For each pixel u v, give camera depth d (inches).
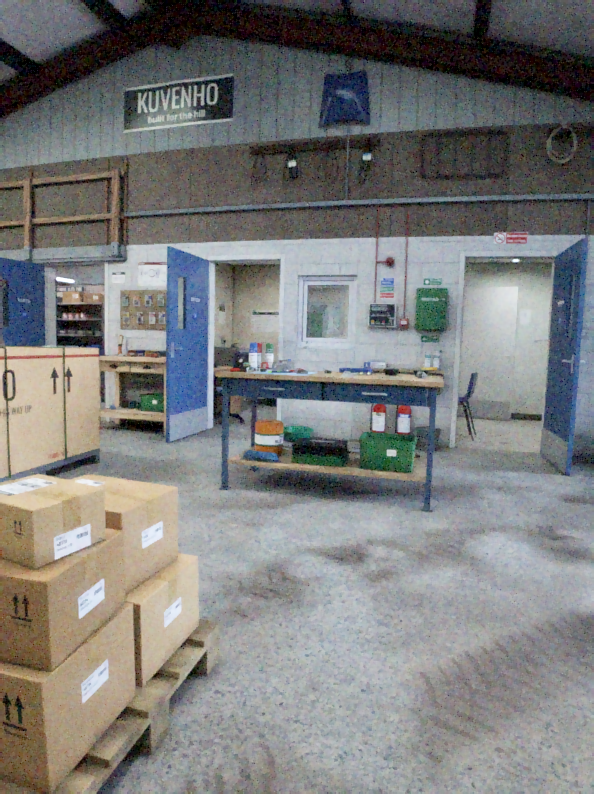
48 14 224.09
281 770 49.39
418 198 212.15
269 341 356.41
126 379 258.80
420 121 210.56
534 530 120.06
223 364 315.18
